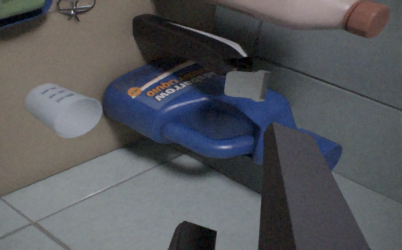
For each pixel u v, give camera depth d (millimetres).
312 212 95
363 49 543
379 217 582
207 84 561
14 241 511
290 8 422
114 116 578
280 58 618
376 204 601
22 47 470
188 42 503
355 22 416
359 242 91
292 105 640
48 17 471
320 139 498
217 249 522
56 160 588
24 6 402
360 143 602
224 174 632
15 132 522
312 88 609
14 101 499
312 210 96
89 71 544
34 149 554
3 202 558
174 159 648
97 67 549
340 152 513
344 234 92
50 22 476
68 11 482
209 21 634
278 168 110
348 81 573
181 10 588
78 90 549
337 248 86
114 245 516
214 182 614
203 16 620
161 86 555
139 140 680
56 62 507
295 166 113
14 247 504
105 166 627
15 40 461
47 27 477
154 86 556
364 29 414
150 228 541
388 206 599
